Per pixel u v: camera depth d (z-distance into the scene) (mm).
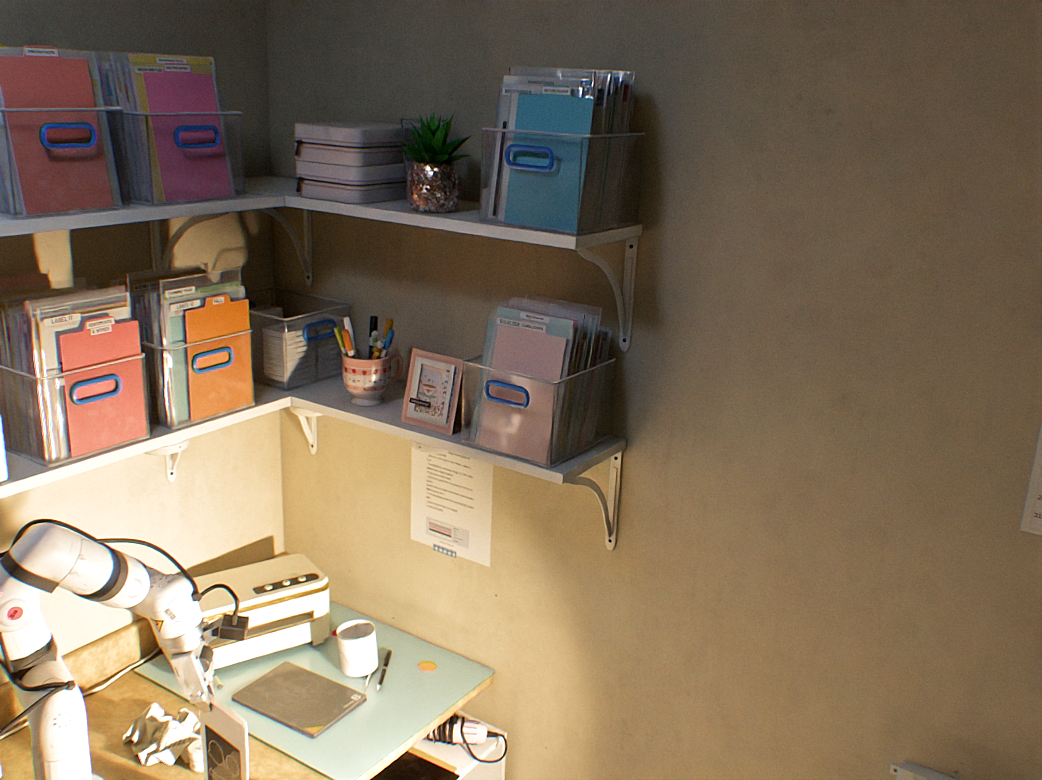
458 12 1870
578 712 2095
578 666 2067
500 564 2121
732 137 1635
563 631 2068
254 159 2186
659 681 1962
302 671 2138
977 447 1534
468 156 1930
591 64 1744
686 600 1886
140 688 2081
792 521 1730
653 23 1665
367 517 2313
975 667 1612
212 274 2154
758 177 1626
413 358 1899
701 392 1770
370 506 2300
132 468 2083
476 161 1923
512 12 1807
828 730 1783
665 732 1982
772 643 1806
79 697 1572
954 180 1467
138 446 1748
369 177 1844
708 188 1678
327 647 2246
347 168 1822
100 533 2050
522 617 2121
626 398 1858
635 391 1844
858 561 1681
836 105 1534
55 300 1711
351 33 2020
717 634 1865
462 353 2049
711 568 1840
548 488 2005
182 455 2184
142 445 1754
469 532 2149
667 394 1809
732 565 1815
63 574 1487
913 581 1636
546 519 2026
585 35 1738
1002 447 1514
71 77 1566
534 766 2200
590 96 1577
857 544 1675
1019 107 1400
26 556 1456
